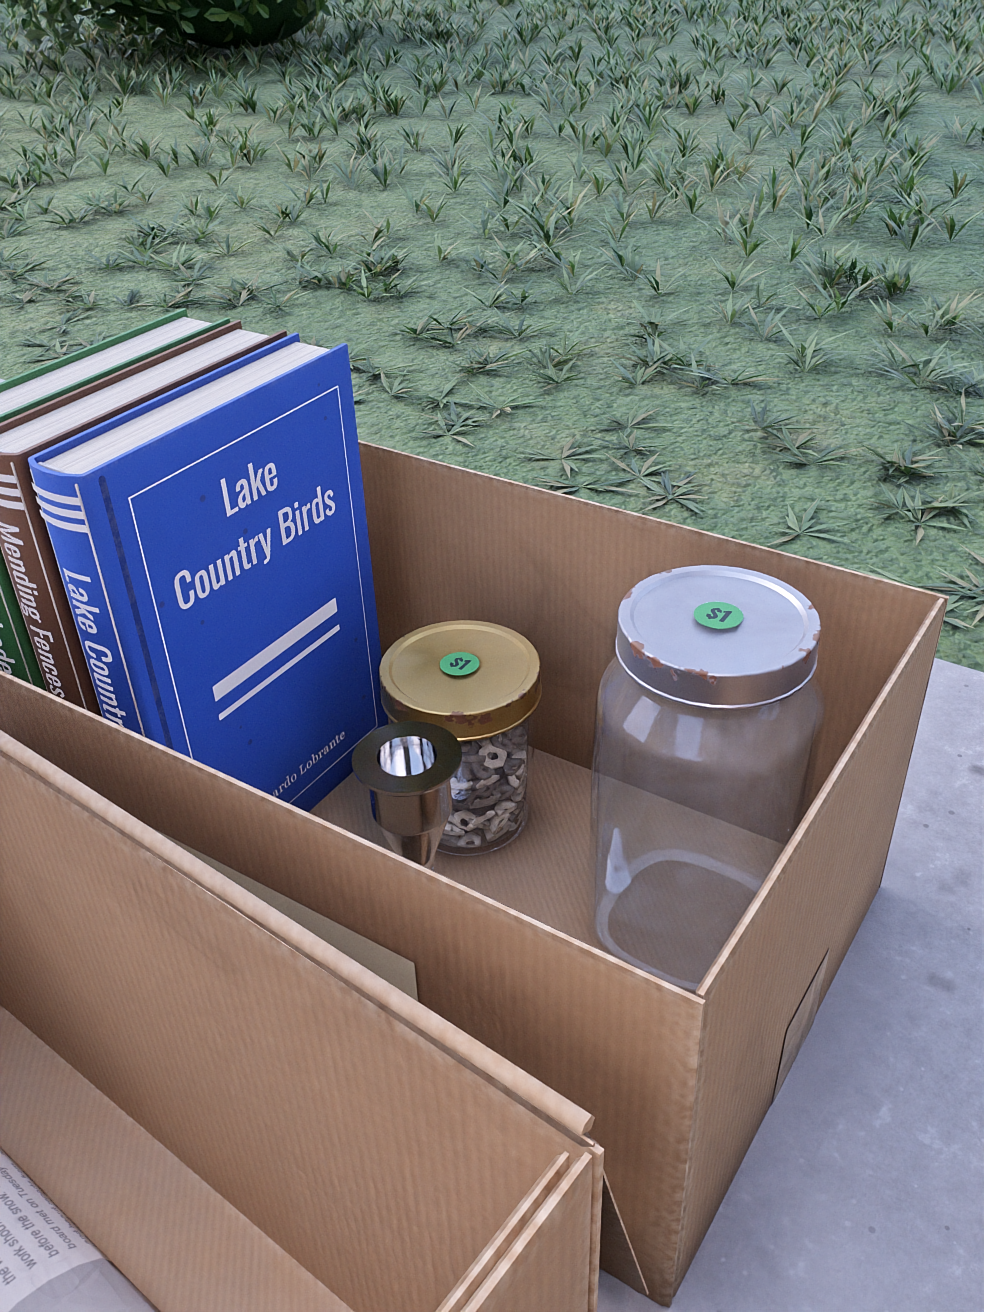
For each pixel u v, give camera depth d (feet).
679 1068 1.086
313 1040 1.020
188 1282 1.365
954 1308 1.333
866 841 1.560
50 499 1.428
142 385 1.649
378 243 4.883
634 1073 1.130
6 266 4.862
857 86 7.031
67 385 1.658
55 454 1.464
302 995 0.984
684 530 1.715
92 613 1.516
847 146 6.033
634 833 1.955
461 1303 0.727
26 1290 1.274
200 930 1.059
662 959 1.735
